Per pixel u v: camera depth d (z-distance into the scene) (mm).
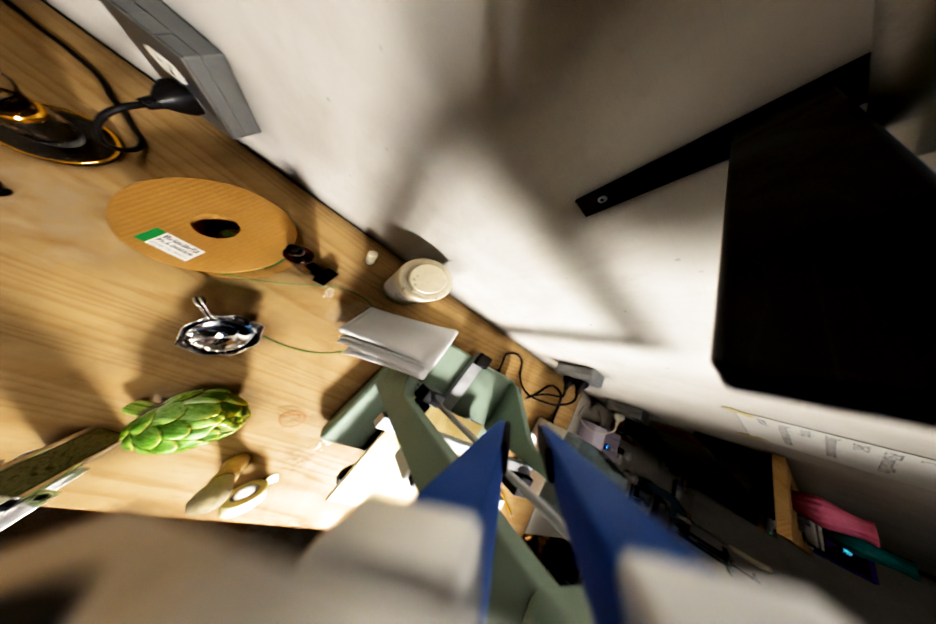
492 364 664
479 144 188
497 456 57
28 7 286
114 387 296
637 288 252
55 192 285
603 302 306
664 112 122
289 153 348
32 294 270
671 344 319
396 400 309
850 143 58
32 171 277
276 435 382
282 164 392
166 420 262
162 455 313
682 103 116
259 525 963
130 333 307
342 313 455
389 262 518
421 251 443
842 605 1084
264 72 228
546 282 329
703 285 208
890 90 62
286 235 364
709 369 331
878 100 65
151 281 322
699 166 131
